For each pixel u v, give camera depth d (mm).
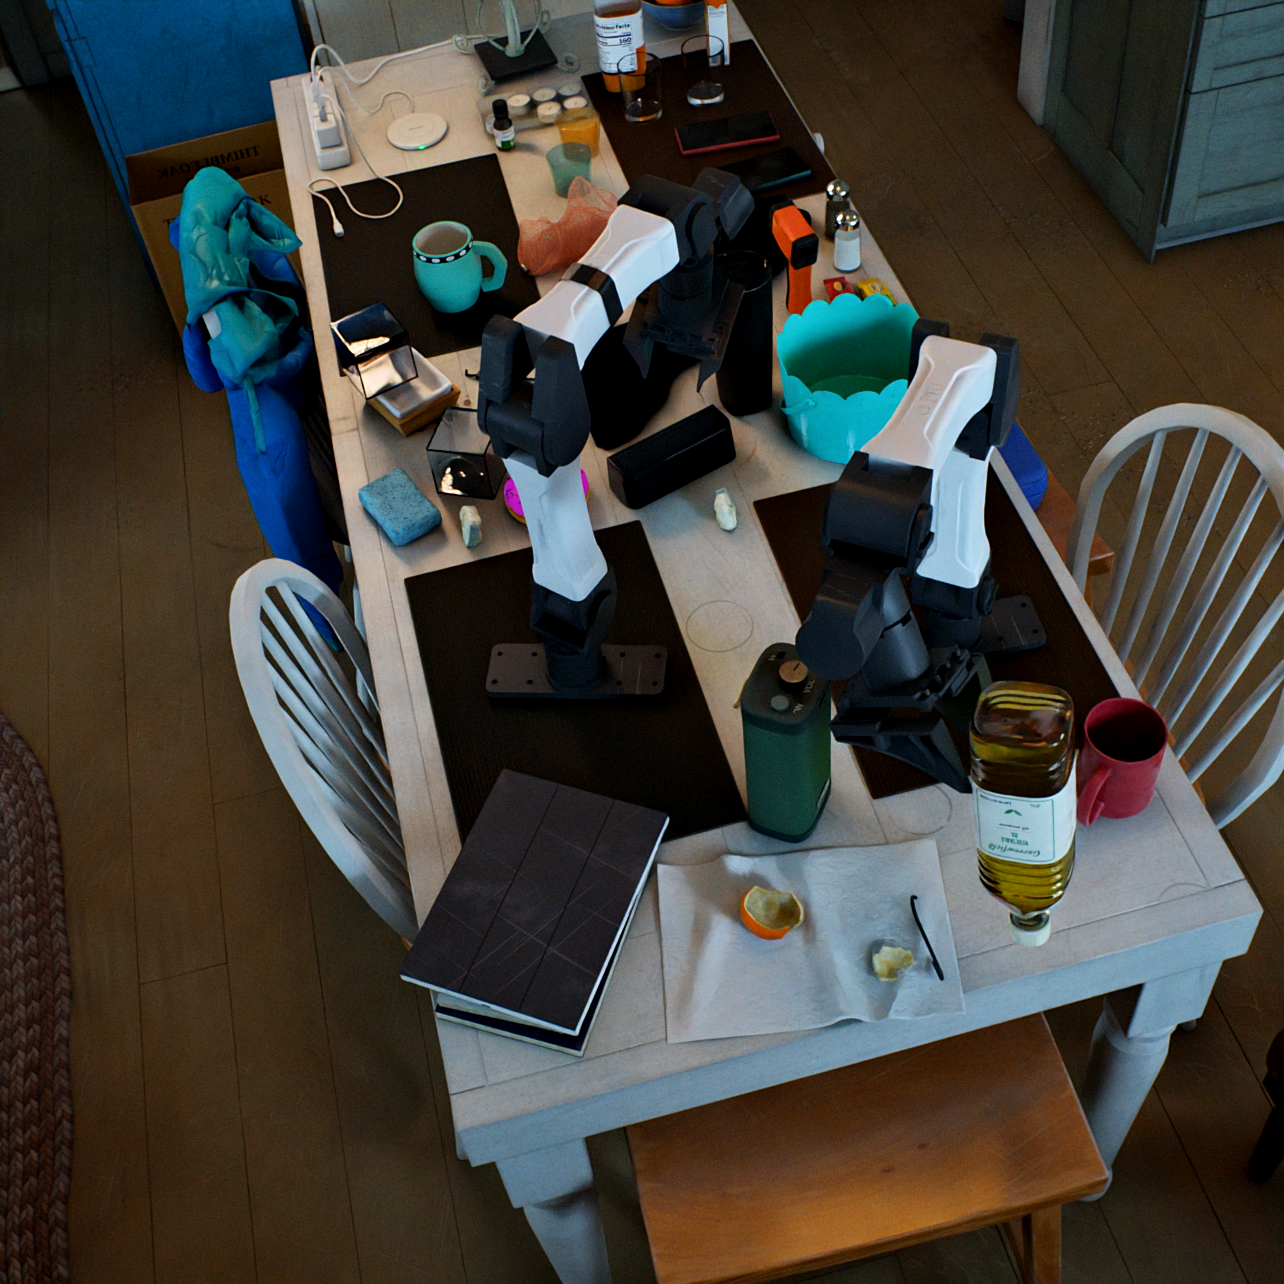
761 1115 1632
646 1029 1520
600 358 2090
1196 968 1600
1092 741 1638
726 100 2526
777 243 2239
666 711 1759
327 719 1887
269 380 2131
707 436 1960
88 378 3436
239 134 3227
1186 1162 2134
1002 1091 1614
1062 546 2257
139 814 2675
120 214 3830
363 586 1926
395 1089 2314
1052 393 3116
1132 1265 2055
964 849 1613
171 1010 2431
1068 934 1541
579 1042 1503
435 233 2223
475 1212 2185
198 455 3240
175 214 3114
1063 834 1329
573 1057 1508
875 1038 1535
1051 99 3614
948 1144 1593
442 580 1916
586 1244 1775
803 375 2053
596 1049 1511
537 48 2646
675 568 1896
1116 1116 1885
